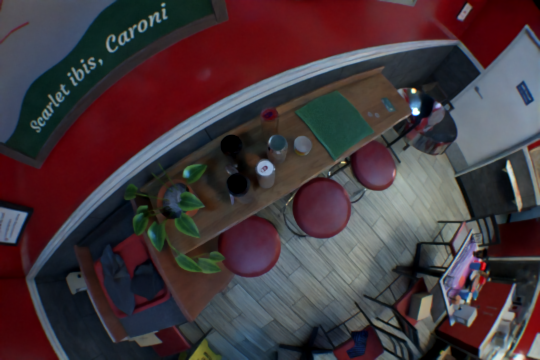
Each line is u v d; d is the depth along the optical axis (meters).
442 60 1.045
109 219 0.597
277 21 0.314
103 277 0.589
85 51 0.142
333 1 0.290
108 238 0.648
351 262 1.539
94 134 0.299
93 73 0.187
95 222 0.578
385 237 1.571
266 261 0.874
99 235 0.636
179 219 0.453
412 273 1.436
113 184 0.458
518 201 0.623
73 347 0.403
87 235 0.604
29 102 0.108
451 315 0.683
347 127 0.685
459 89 1.059
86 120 0.255
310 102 0.712
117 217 0.627
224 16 0.241
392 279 1.467
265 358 1.339
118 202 0.591
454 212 1.566
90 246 0.639
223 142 0.536
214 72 0.380
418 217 1.592
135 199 0.602
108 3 0.103
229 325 1.440
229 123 0.612
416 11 0.350
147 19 0.173
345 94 0.729
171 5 0.174
